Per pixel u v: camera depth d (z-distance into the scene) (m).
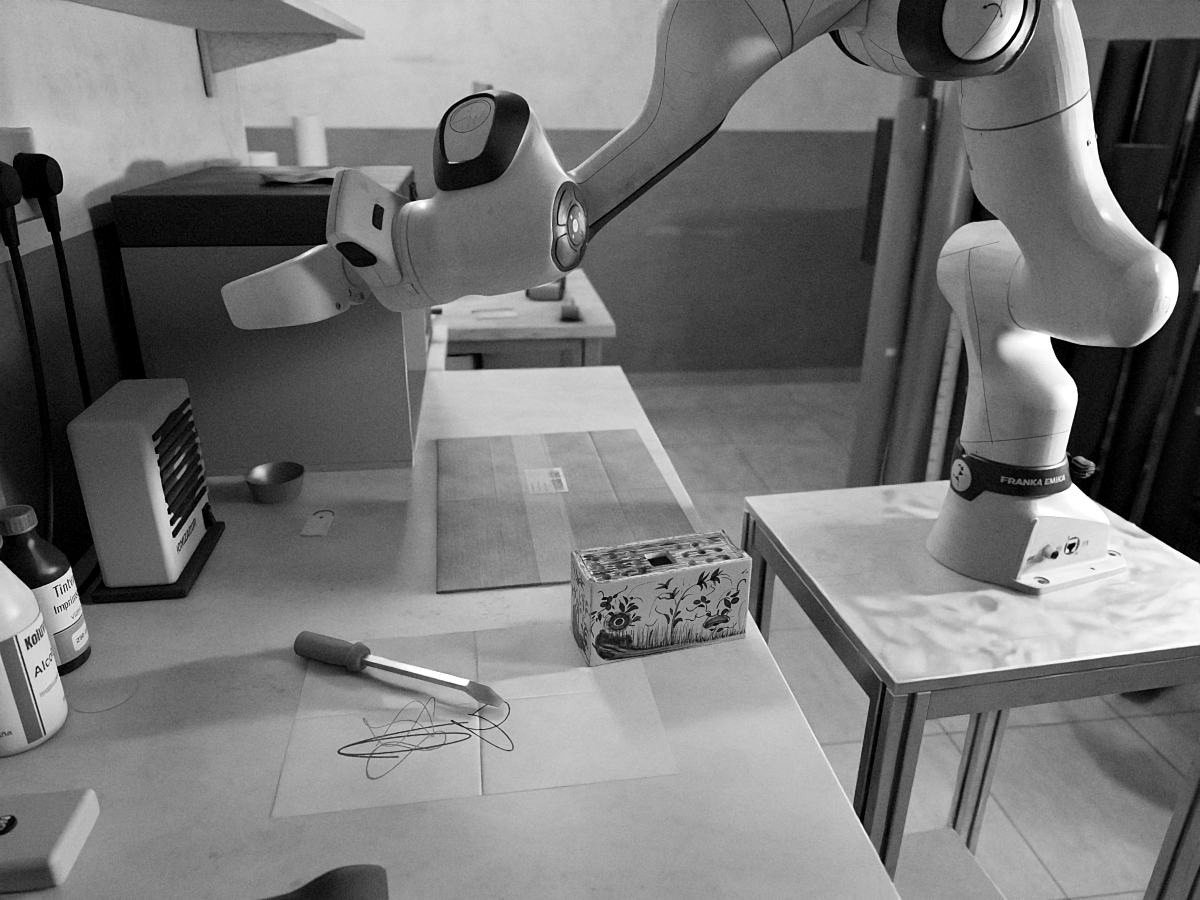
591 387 1.499
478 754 0.669
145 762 0.657
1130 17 3.955
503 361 4.178
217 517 1.032
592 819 0.611
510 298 2.220
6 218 0.720
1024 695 0.859
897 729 0.838
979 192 0.854
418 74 3.645
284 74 3.577
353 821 0.607
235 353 1.080
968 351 0.964
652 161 0.788
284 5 0.964
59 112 0.945
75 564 0.938
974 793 1.455
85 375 0.864
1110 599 0.953
